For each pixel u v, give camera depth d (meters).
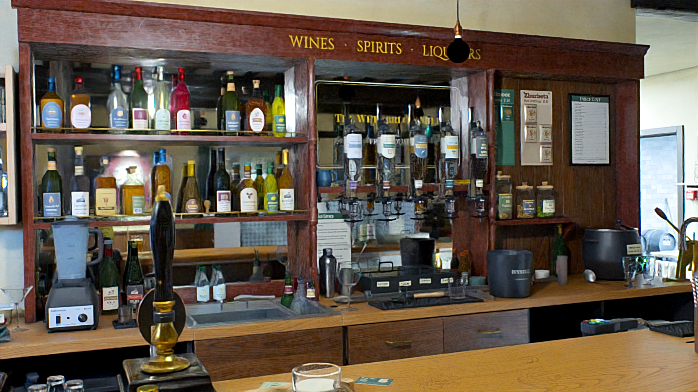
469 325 2.969
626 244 3.557
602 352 1.815
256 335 2.608
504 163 3.720
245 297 3.121
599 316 3.285
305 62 3.117
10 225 2.821
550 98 3.833
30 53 2.733
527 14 3.790
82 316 2.500
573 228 3.909
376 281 3.253
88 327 2.532
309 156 3.106
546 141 3.806
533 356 1.784
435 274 3.375
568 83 3.884
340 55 3.139
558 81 3.857
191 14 2.862
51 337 2.425
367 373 1.645
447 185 3.264
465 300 3.013
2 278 2.812
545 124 3.805
